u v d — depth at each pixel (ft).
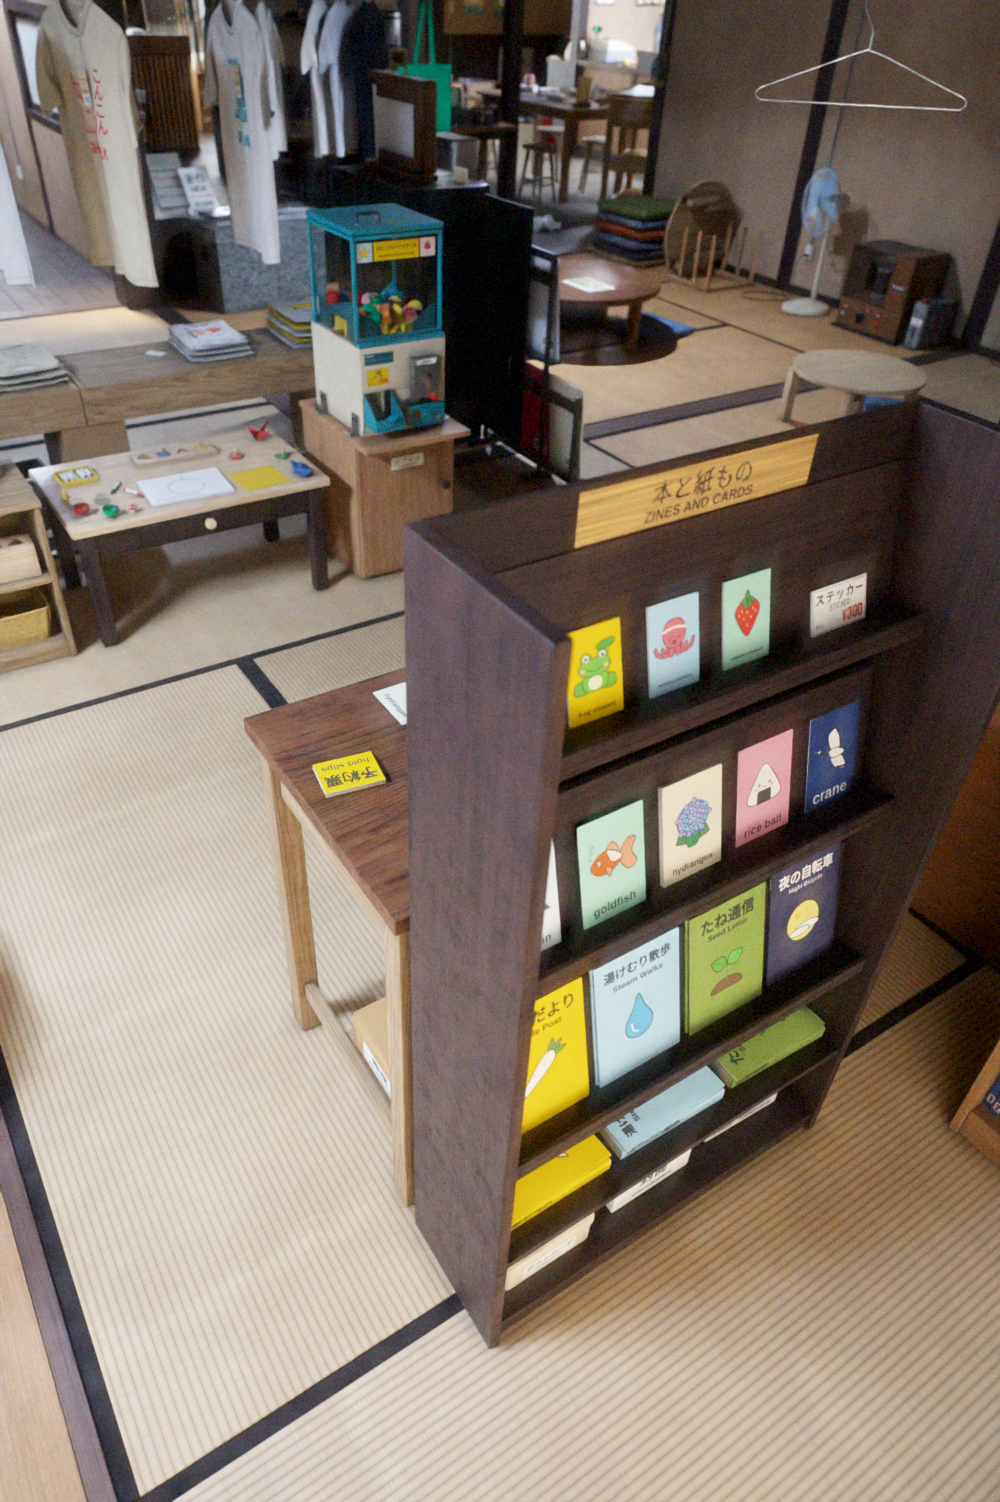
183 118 33.512
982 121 17.674
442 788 3.328
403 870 4.348
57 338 17.804
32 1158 5.833
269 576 11.334
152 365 11.906
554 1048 4.339
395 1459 4.732
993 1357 5.174
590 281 18.094
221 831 8.044
